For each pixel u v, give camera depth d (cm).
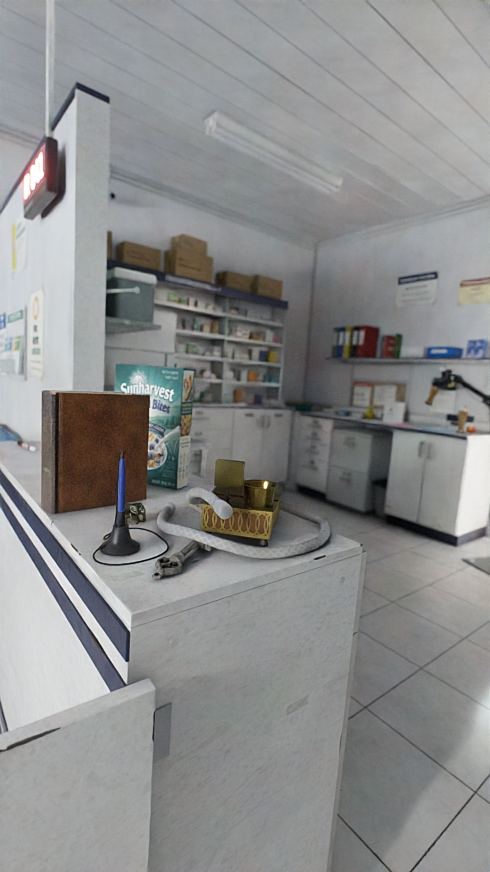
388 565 293.6
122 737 47.4
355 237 468.5
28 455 133.3
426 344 407.8
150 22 206.4
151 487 105.8
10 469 113.9
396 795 126.9
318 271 512.1
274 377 485.1
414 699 167.2
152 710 49.3
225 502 68.5
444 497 339.1
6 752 40.1
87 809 46.2
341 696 80.4
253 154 303.3
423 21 195.2
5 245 276.0
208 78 242.1
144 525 79.0
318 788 80.2
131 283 178.8
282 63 226.8
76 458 82.7
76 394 80.8
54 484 80.7
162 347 247.7
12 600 113.1
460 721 157.5
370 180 347.1
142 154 331.3
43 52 231.1
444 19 193.4
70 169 164.1
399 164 319.5
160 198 385.6
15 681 113.2
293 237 486.8
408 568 291.0
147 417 92.0
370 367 458.2
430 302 403.2
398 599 246.6
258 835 71.0
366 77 232.7
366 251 457.9
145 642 51.5
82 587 62.5
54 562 75.9
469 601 250.2
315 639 72.6
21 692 106.8
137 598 53.2
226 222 431.6
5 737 41.2
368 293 457.5
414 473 358.8
